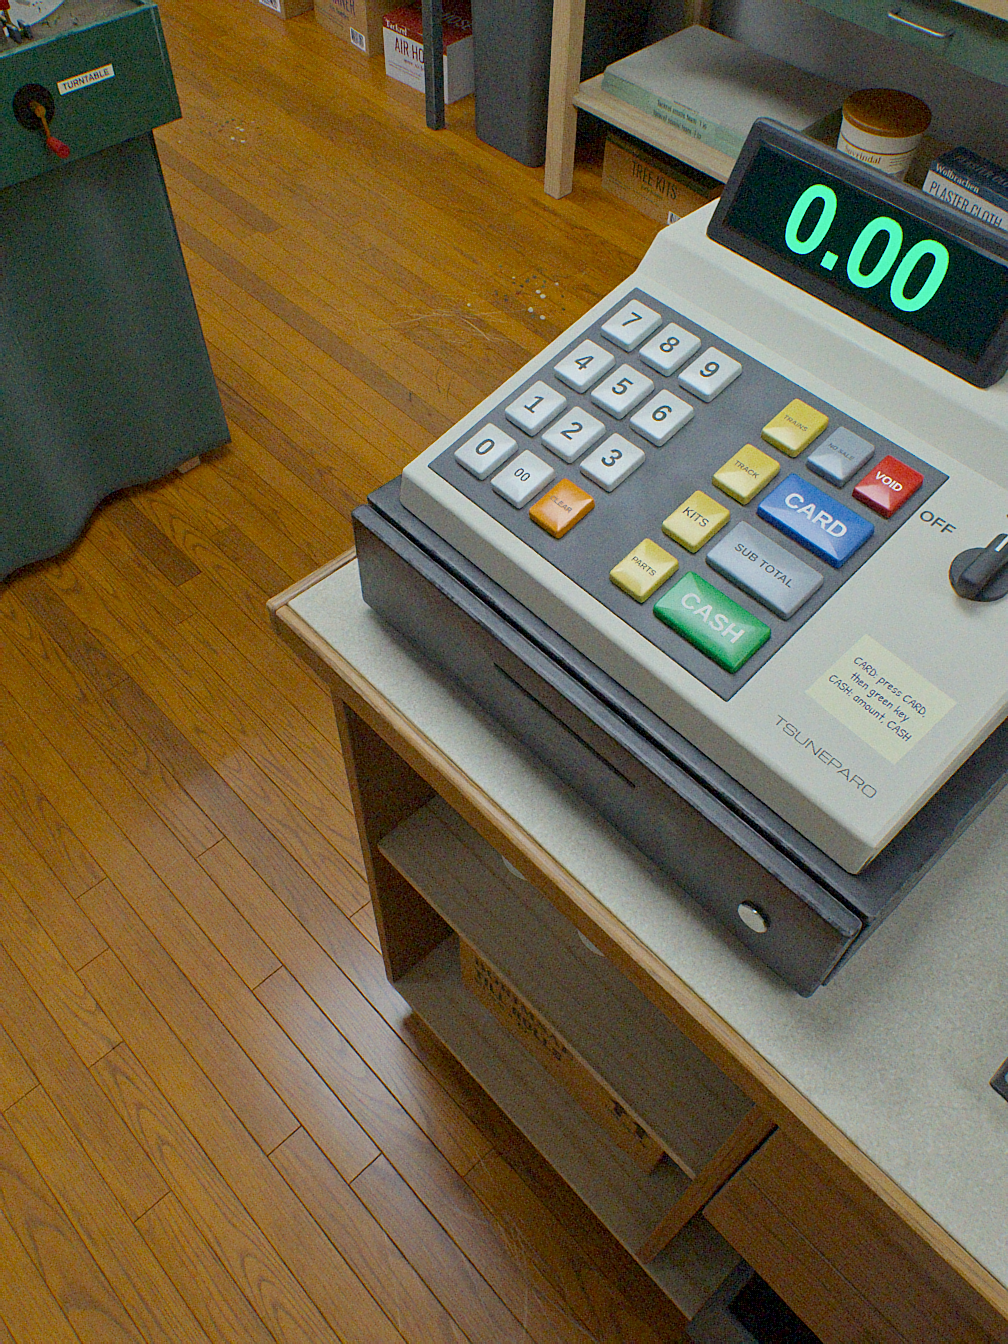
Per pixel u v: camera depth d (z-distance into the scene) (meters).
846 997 0.626
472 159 2.911
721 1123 0.963
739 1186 0.772
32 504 1.883
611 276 2.603
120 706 1.837
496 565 0.662
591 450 0.673
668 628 0.608
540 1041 1.321
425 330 2.465
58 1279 1.331
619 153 2.727
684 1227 1.279
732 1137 0.780
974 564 0.577
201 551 2.051
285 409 2.296
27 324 1.730
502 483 0.664
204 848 1.682
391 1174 1.408
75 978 1.556
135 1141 1.427
